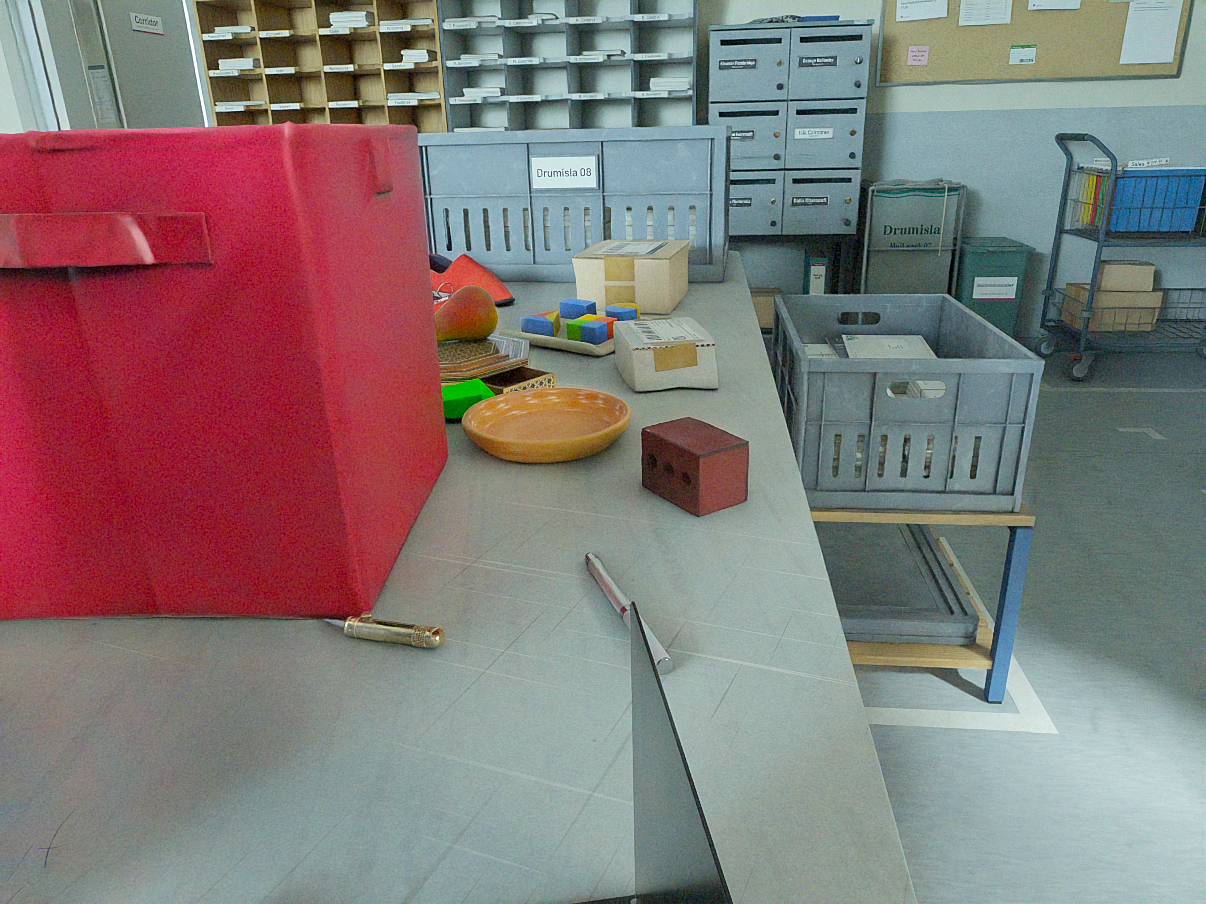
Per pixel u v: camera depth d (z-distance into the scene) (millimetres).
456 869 335
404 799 371
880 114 3745
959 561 2132
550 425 806
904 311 1949
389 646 482
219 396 455
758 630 488
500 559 578
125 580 502
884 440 1508
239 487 474
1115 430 2992
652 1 3660
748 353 1083
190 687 451
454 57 3649
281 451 465
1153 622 1852
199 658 476
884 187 3474
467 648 479
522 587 541
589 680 448
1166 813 1343
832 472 1543
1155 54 3522
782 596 523
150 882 332
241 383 451
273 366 447
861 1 3594
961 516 1482
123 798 375
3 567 495
